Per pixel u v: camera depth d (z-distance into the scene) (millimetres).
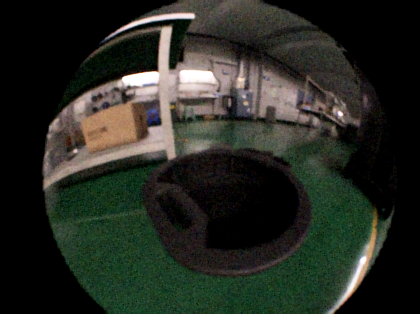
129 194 433
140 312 96
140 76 2317
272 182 418
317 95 5575
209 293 177
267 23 1211
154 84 2569
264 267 116
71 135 1385
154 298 143
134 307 101
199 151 451
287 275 199
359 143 435
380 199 271
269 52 2839
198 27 1717
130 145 435
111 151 388
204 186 508
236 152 462
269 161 395
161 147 462
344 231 264
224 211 379
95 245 199
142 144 442
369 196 400
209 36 1756
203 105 3858
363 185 461
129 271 182
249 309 140
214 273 113
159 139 495
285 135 1829
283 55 2997
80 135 1900
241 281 202
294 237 148
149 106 3089
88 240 199
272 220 353
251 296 168
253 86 4123
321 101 6464
